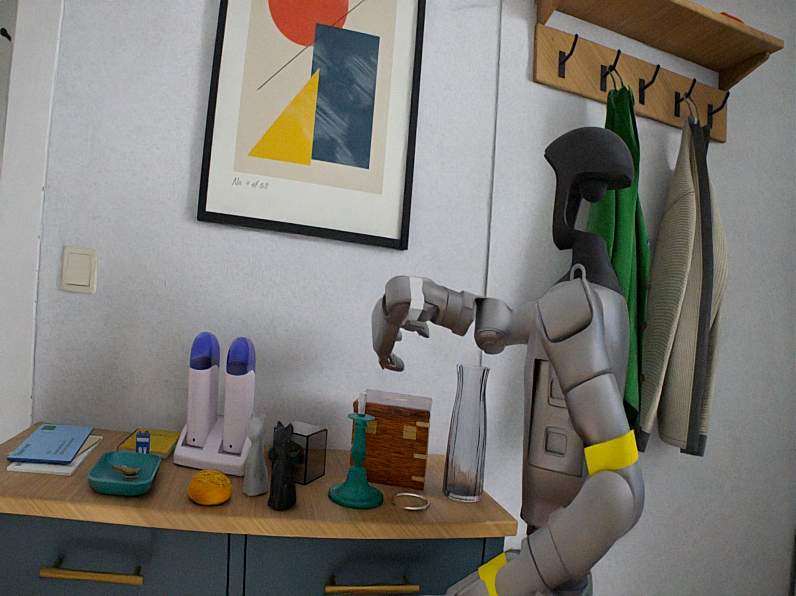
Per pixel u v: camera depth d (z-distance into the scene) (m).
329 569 0.821
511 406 1.313
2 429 1.024
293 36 1.153
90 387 1.082
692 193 1.275
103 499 0.739
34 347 1.043
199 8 1.113
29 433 0.959
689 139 1.309
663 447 1.435
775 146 1.520
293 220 1.166
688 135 1.309
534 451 0.696
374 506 0.877
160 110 1.101
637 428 1.204
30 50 1.016
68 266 1.056
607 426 0.554
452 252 1.265
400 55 1.212
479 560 0.881
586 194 0.743
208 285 1.137
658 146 1.404
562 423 0.674
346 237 1.183
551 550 0.555
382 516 0.844
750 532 1.539
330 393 1.206
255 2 1.131
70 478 0.789
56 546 0.721
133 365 1.103
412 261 1.243
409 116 1.220
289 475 0.825
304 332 1.189
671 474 1.446
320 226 1.180
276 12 1.142
